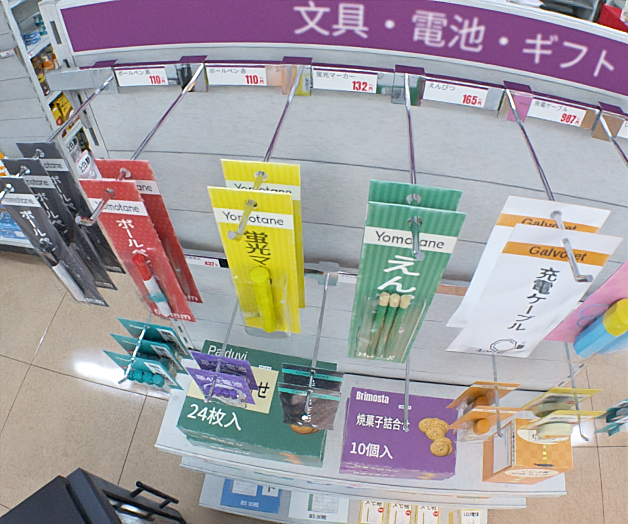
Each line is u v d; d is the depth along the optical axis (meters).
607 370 1.510
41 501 0.638
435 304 0.669
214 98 0.438
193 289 0.413
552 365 0.771
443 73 0.370
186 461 0.984
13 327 1.717
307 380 0.532
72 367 1.599
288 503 1.157
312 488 0.941
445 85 0.348
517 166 0.435
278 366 0.808
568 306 0.285
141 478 1.331
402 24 0.337
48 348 1.652
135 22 0.369
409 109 0.337
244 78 0.378
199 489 1.314
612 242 0.232
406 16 0.331
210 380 0.532
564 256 0.251
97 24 0.373
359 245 0.589
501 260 0.264
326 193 0.523
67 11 0.361
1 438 1.388
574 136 0.387
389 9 0.329
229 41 0.378
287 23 0.355
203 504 1.151
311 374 0.508
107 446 1.399
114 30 0.377
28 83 1.460
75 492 0.668
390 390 0.888
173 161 0.520
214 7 0.350
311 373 0.509
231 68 0.371
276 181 0.286
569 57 0.320
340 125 0.441
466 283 0.572
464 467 0.774
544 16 0.298
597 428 1.362
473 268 0.584
